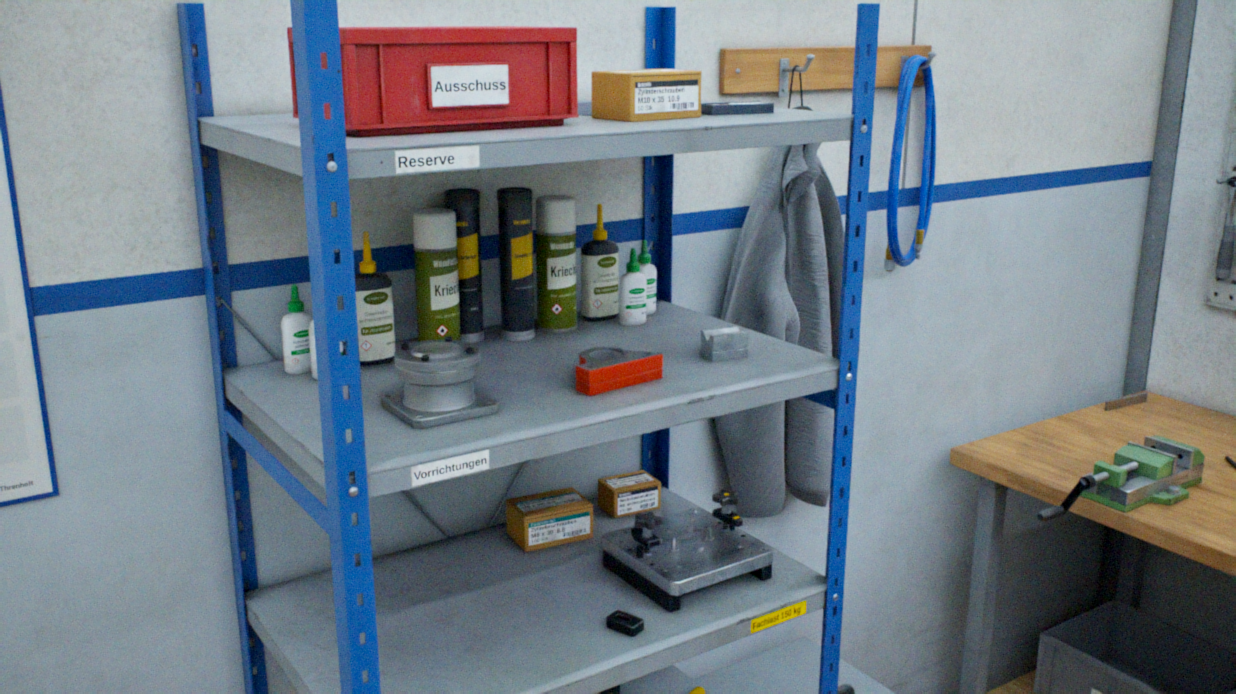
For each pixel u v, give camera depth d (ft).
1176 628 9.053
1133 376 9.820
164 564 5.528
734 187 6.976
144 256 5.152
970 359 8.646
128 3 4.878
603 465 6.902
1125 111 9.024
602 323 6.251
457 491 6.365
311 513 4.447
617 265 6.286
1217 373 9.196
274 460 4.775
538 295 6.067
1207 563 6.882
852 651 8.660
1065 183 8.803
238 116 5.165
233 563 5.686
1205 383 9.293
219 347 5.291
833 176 7.417
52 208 4.896
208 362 5.423
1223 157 8.892
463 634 5.364
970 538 9.174
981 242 8.402
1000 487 8.392
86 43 4.824
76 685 5.423
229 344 5.437
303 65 3.749
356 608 4.282
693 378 5.293
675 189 6.729
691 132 4.663
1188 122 9.081
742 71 6.739
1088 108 8.751
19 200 4.818
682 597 5.709
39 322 4.970
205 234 5.157
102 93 4.902
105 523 5.326
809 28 7.019
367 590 4.290
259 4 5.179
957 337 8.499
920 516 8.745
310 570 5.971
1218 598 9.480
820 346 7.041
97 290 5.072
